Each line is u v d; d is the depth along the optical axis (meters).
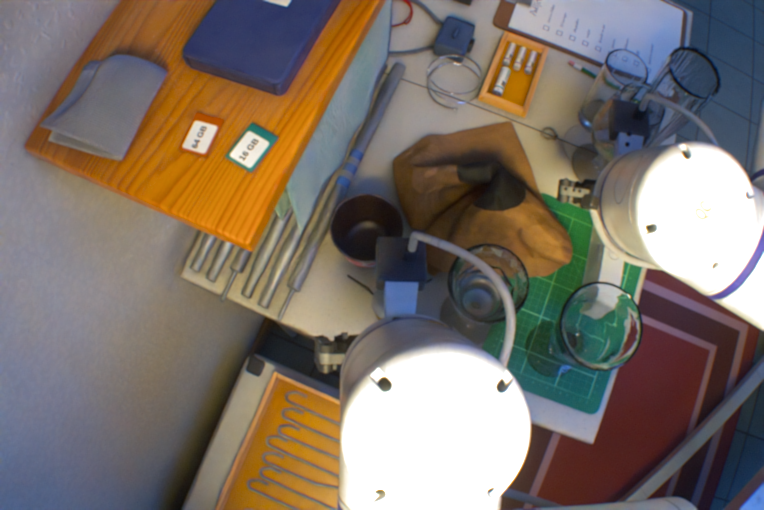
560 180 0.621
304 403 1.057
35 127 0.414
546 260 0.753
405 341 0.313
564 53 0.889
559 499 1.335
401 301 0.506
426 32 0.896
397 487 0.283
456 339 0.312
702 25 1.770
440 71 0.874
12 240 0.440
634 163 0.424
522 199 0.724
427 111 0.853
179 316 0.887
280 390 1.063
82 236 0.550
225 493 0.973
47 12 0.373
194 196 0.396
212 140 0.406
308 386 1.071
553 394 0.735
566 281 0.778
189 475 1.248
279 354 1.445
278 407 1.054
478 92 0.864
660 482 1.212
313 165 0.598
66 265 0.538
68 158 0.405
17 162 0.412
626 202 0.409
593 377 0.741
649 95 0.535
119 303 0.680
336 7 0.440
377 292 0.710
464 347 0.292
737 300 0.399
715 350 1.439
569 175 0.826
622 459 1.361
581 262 0.786
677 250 0.375
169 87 0.422
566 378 0.741
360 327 0.763
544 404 0.734
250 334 1.339
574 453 1.368
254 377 1.074
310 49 0.427
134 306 0.723
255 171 0.401
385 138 0.840
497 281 0.425
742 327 1.457
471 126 0.847
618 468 1.354
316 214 0.806
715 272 0.378
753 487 0.807
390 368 0.286
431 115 0.851
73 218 0.523
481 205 0.719
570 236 0.797
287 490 1.010
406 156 0.816
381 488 0.282
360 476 0.283
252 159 0.401
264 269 0.771
